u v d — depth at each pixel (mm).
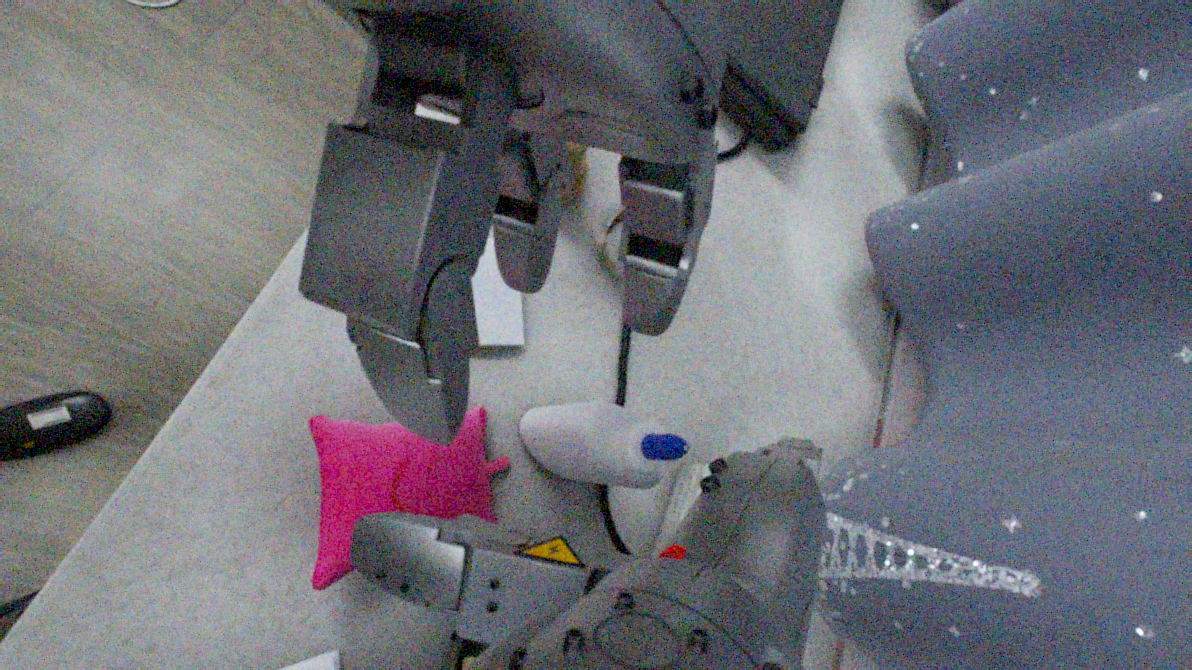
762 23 472
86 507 747
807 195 545
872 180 614
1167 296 350
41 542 721
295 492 278
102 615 235
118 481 768
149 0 879
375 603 289
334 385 296
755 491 156
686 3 105
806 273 524
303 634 270
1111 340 379
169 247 840
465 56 95
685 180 162
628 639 87
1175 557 226
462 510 293
